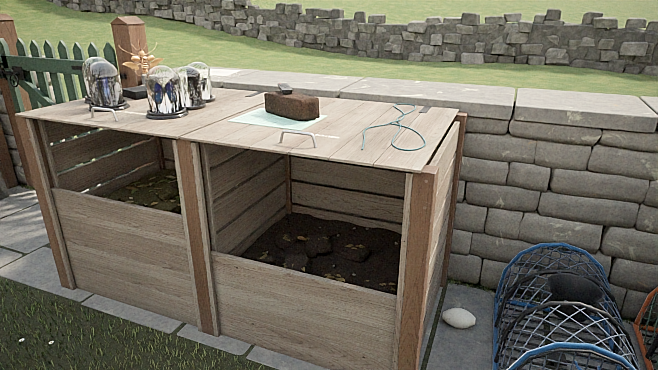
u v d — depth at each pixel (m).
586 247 1.837
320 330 1.558
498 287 1.941
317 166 2.121
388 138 1.427
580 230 1.820
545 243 1.807
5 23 2.755
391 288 1.600
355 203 2.112
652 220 1.708
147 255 1.778
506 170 1.849
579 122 1.672
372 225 2.119
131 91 1.962
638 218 1.725
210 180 1.559
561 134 1.719
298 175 2.181
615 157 1.677
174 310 1.836
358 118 1.664
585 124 1.667
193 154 1.472
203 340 1.746
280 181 2.146
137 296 1.900
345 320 1.498
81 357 1.665
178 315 1.838
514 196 1.877
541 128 1.740
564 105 1.740
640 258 1.772
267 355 1.673
